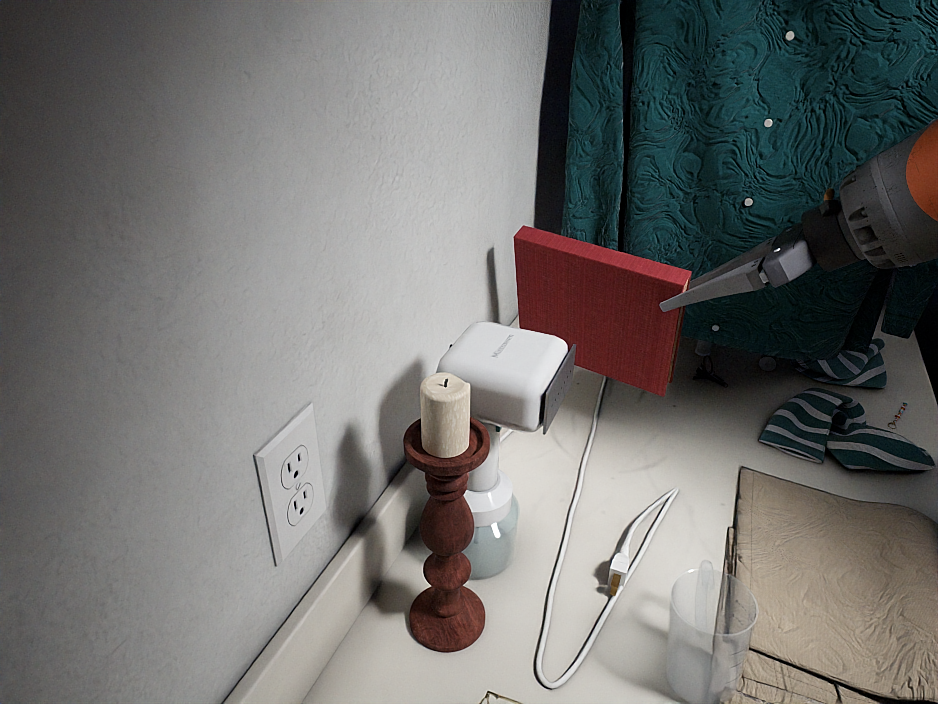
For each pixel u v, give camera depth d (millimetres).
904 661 611
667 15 788
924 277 807
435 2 581
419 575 715
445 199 690
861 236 583
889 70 724
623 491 831
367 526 654
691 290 704
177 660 443
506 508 687
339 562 615
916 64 714
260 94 402
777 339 920
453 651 638
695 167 864
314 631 585
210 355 410
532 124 907
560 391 598
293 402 507
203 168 373
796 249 616
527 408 564
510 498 689
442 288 733
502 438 910
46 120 285
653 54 815
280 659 539
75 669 364
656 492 830
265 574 521
